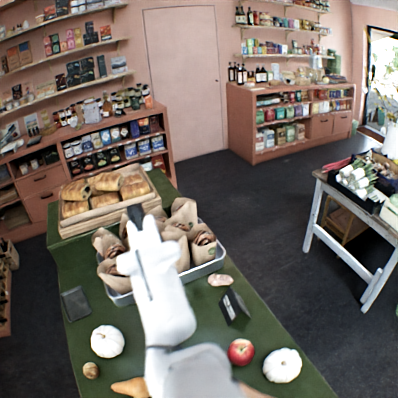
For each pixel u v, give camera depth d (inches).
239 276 37.33
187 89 123.79
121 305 34.00
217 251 40.09
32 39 80.62
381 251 80.03
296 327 64.30
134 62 106.58
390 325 56.79
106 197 39.46
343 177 61.09
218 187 120.87
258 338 29.21
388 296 64.90
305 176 122.83
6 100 87.65
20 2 66.64
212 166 136.35
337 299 68.87
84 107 92.91
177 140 136.36
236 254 88.60
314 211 75.62
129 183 42.55
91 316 33.21
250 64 128.78
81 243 38.73
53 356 60.19
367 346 54.07
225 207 109.08
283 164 133.15
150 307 13.74
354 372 49.17
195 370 7.86
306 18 123.46
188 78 120.88
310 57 123.45
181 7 99.34
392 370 45.28
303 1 109.01
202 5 102.43
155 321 12.99
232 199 112.94
